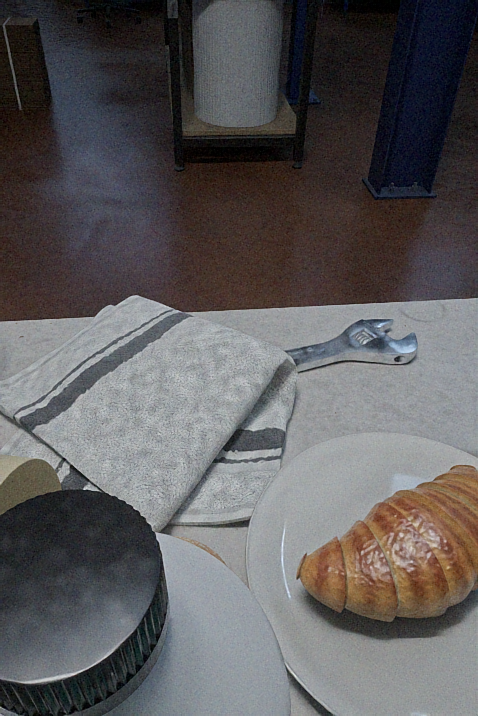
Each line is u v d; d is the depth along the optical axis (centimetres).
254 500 37.0
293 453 41.6
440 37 215.0
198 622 11.9
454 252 213.2
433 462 39.6
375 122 321.5
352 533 31.3
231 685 11.7
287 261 205.2
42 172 258.1
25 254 204.1
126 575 9.5
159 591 9.5
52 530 10.0
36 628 8.8
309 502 37.3
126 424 40.4
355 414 44.8
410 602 29.1
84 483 37.8
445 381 47.9
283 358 42.6
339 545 30.6
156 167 265.7
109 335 47.0
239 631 12.9
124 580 9.4
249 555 33.2
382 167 239.9
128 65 398.3
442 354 50.6
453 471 35.0
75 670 8.3
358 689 28.7
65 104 331.0
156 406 41.1
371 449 40.1
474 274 201.9
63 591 9.2
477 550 30.1
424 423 44.2
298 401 45.7
